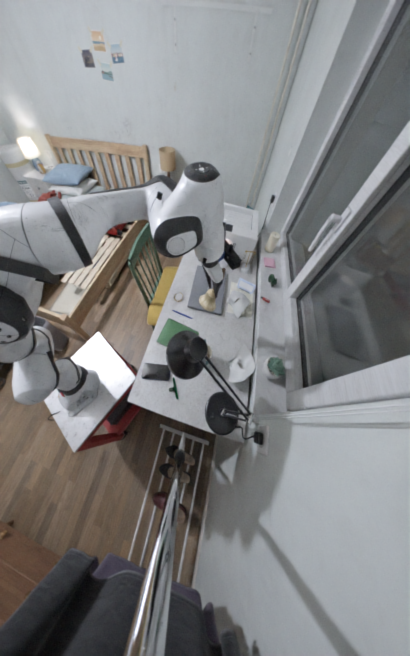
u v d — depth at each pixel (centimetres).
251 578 39.8
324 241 56.5
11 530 86.0
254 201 194.8
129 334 166.7
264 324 80.5
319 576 23.3
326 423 30.0
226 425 67.3
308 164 81.7
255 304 104.2
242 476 62.8
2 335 25.6
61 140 190.8
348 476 23.3
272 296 89.2
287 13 94.8
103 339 91.1
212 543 76.9
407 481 16.5
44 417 127.3
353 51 52.4
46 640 21.6
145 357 80.8
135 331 168.6
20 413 127.1
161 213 28.8
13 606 58.1
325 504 25.8
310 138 74.0
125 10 110.0
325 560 23.1
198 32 110.7
